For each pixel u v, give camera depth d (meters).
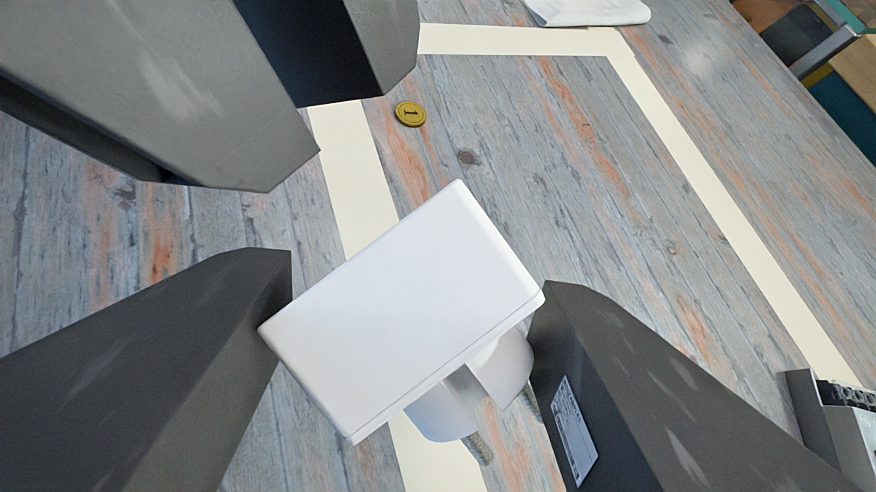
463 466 0.178
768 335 0.266
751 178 0.344
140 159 0.053
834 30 1.880
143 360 0.055
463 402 0.088
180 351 0.057
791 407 0.244
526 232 0.249
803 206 0.347
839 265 0.322
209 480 0.060
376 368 0.072
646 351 0.074
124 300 0.066
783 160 0.372
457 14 0.335
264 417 0.166
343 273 0.071
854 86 0.441
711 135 0.358
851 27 0.450
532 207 0.260
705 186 0.321
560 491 0.185
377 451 0.172
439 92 0.285
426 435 0.089
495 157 0.271
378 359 0.072
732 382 0.240
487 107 0.292
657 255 0.271
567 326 0.079
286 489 0.157
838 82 0.462
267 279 0.078
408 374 0.073
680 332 0.247
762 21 1.218
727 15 0.490
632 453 0.054
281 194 0.215
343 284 0.071
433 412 0.083
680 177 0.317
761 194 0.337
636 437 0.055
